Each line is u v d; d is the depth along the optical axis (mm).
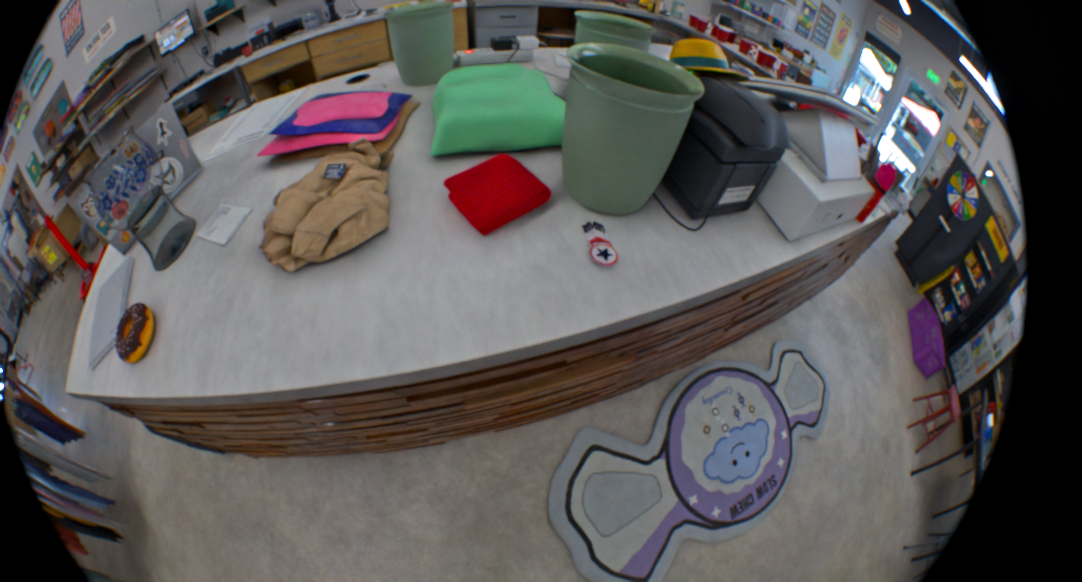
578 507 860
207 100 1602
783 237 389
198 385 243
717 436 966
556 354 393
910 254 1490
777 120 274
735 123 287
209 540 579
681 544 738
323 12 1604
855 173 355
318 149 484
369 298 324
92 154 1097
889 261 1540
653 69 330
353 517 812
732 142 291
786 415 966
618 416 1061
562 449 997
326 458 932
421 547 773
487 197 369
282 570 612
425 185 430
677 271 348
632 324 335
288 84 1829
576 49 313
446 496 893
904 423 703
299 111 484
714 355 1184
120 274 311
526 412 727
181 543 496
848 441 808
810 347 1159
